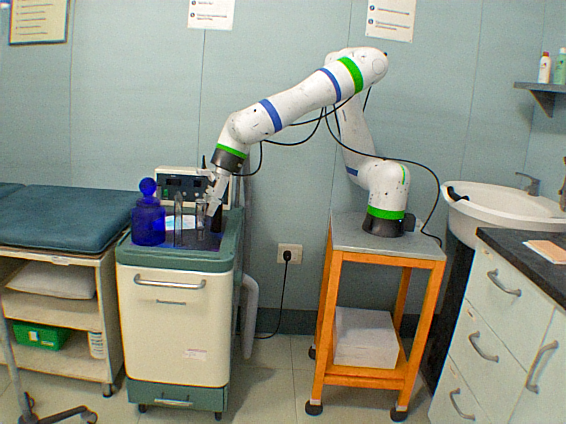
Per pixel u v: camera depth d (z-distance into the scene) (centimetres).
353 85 122.0
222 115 176.3
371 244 136.1
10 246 125.0
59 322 137.8
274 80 172.9
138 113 174.1
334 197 189.3
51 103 170.2
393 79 174.6
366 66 121.7
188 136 178.3
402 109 178.6
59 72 166.4
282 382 172.5
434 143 183.7
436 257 131.1
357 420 153.0
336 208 190.9
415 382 177.4
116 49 165.3
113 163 180.0
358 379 147.7
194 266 120.4
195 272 121.3
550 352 81.2
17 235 122.9
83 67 166.5
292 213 190.7
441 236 197.5
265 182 185.9
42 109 170.7
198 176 161.6
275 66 171.1
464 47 171.0
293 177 185.7
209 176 129.6
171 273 120.8
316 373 147.3
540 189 174.3
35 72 165.4
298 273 199.7
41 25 158.6
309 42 168.7
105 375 146.1
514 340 96.4
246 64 170.4
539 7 165.3
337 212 167.6
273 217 190.9
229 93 173.7
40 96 168.9
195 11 162.5
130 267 119.9
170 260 119.6
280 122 117.6
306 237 194.4
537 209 154.6
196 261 120.0
